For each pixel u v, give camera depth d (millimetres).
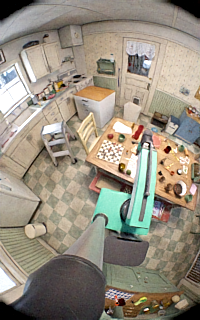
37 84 1581
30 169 1981
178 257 961
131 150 1187
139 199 395
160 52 992
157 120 2528
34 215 1505
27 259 625
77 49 1587
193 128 1676
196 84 1085
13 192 958
